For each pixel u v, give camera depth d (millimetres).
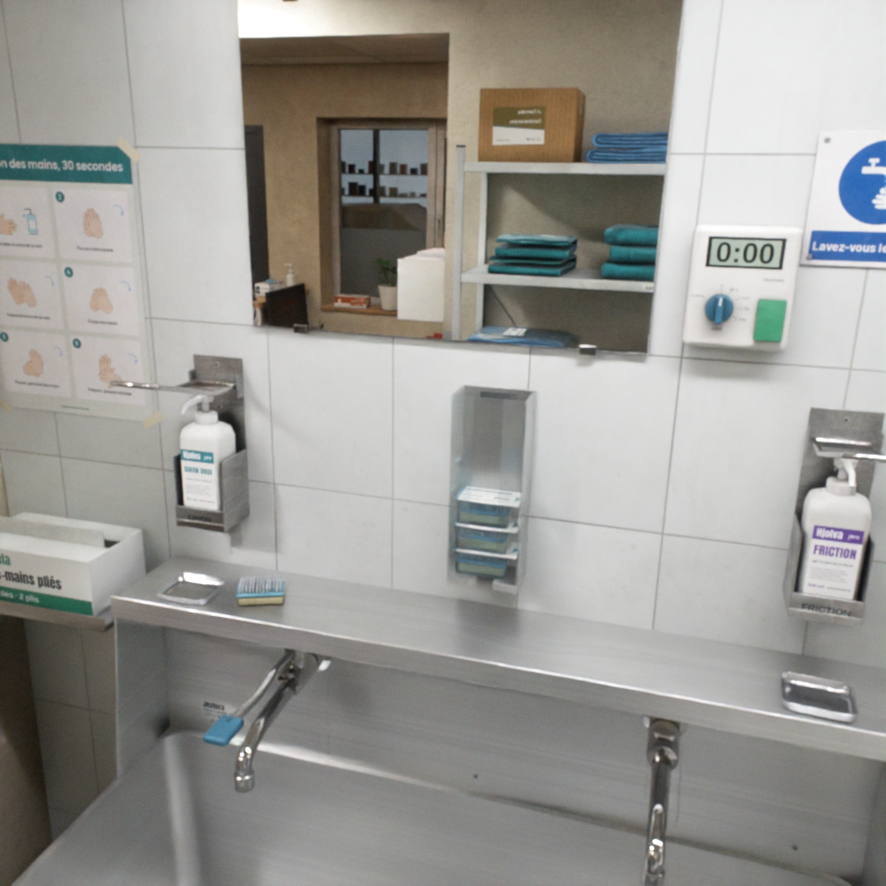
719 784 1218
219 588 1317
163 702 1463
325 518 1348
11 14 1257
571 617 1269
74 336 1385
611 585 1240
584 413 1179
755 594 1182
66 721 1642
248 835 1471
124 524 1467
